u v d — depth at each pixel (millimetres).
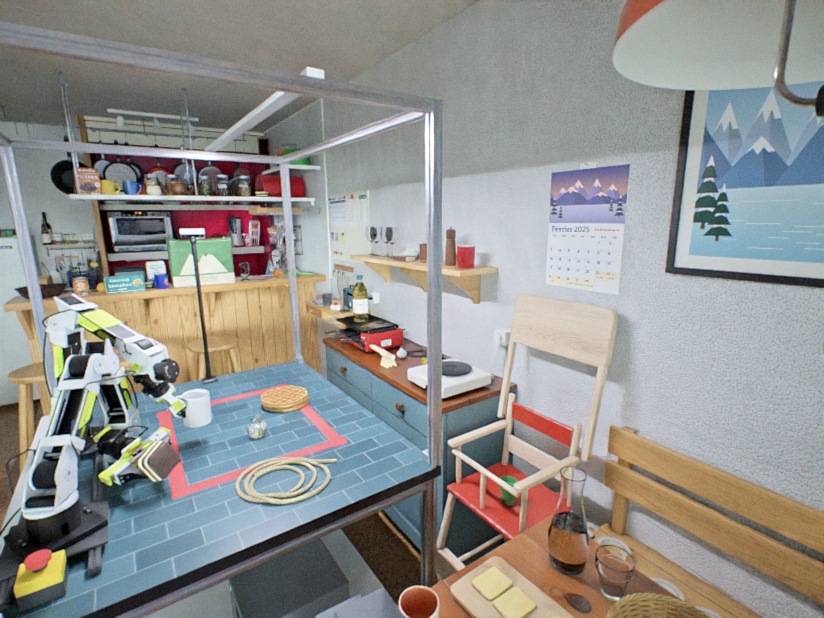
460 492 1599
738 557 1188
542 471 1409
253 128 4216
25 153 3919
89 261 4235
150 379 1230
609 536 1507
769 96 1038
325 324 3677
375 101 938
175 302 3172
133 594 827
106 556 922
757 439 1158
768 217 1069
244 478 1193
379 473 1209
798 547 1113
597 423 1566
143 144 3919
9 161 1443
